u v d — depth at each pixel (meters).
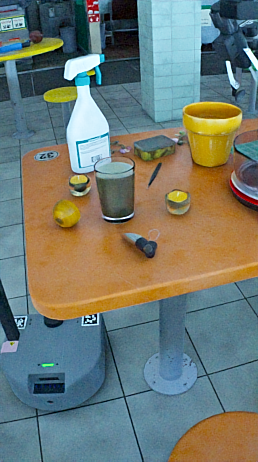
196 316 1.545
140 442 1.140
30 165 1.007
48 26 6.796
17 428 1.194
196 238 0.709
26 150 3.017
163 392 1.273
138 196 0.842
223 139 0.878
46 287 0.628
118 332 1.505
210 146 0.891
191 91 3.234
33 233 0.753
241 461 0.660
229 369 1.333
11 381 1.189
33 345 1.273
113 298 0.608
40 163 1.012
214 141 0.880
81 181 0.842
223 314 1.543
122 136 1.126
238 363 1.350
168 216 0.772
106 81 4.631
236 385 1.278
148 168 0.948
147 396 1.272
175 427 1.173
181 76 3.136
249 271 0.650
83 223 0.770
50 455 1.117
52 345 1.269
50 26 6.463
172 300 1.072
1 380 1.348
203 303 1.600
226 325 1.496
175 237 0.715
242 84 4.275
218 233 0.717
